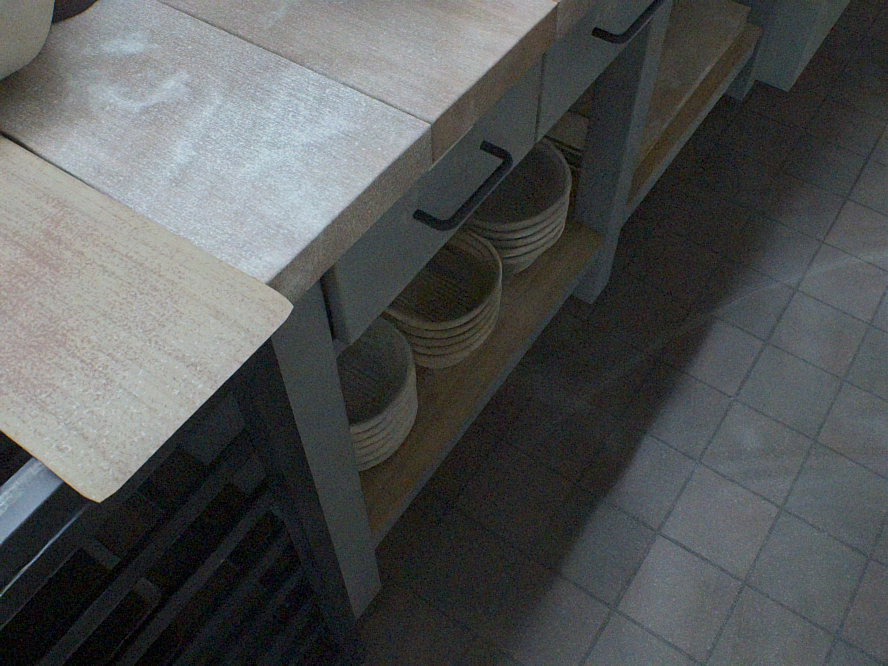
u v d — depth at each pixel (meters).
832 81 2.041
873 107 1.984
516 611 1.299
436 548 1.360
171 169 0.632
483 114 0.788
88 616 0.625
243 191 0.617
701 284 1.672
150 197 0.615
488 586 1.323
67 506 0.494
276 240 0.589
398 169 0.647
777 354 1.573
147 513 1.399
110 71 0.702
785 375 1.545
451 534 1.374
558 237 1.370
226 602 0.825
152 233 0.574
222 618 0.835
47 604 0.747
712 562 1.340
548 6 0.749
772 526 1.374
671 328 1.610
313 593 1.057
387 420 1.080
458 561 1.347
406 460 1.231
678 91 1.628
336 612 1.042
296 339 0.719
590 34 0.923
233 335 0.518
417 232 0.788
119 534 1.377
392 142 0.646
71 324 0.529
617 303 1.647
